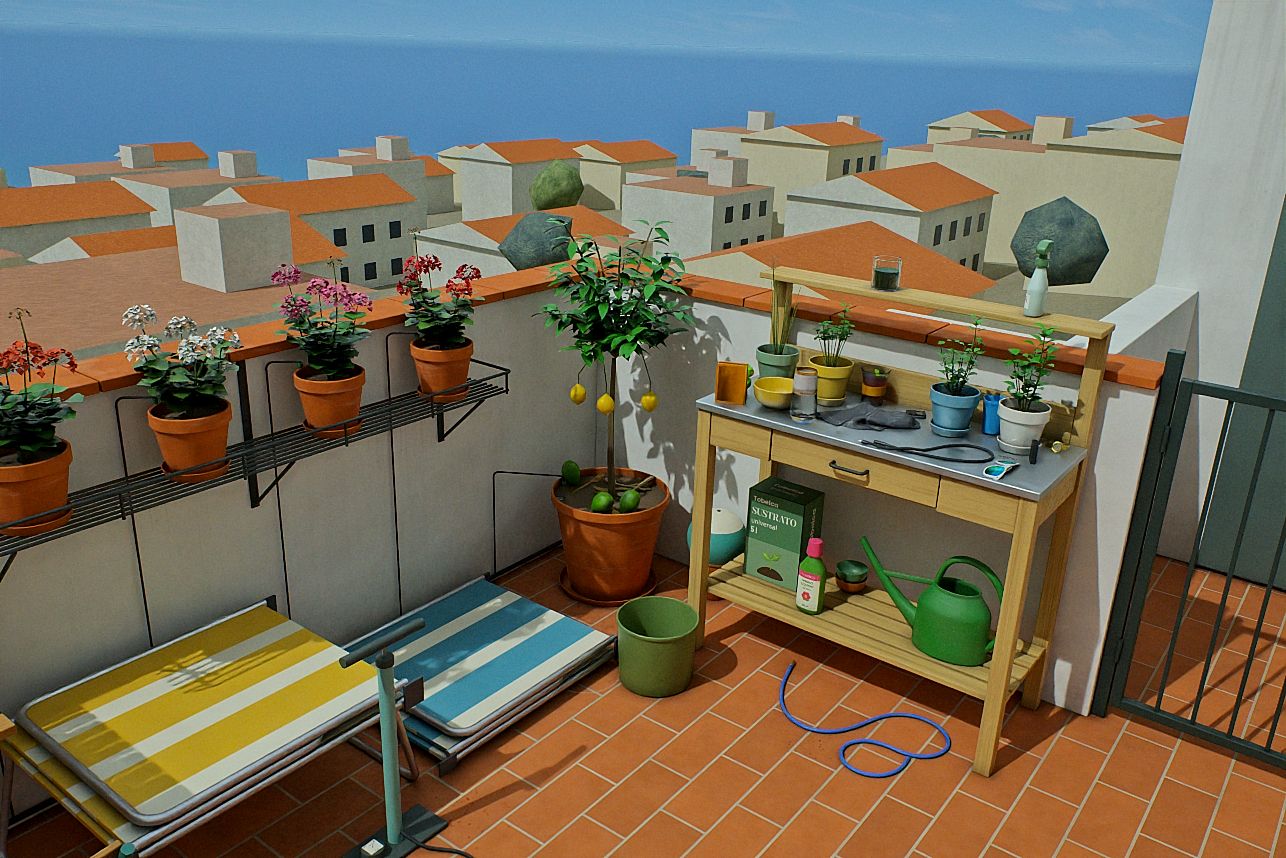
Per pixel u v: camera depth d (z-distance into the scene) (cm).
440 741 275.8
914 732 297.2
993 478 256.8
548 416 374.2
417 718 284.8
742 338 347.0
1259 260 363.4
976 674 287.1
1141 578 289.4
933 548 323.6
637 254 323.7
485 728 280.8
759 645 337.5
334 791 265.7
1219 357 378.9
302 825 253.9
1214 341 378.5
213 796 213.4
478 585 349.9
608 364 386.2
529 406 364.6
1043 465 267.1
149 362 237.5
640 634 325.2
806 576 311.5
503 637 320.1
